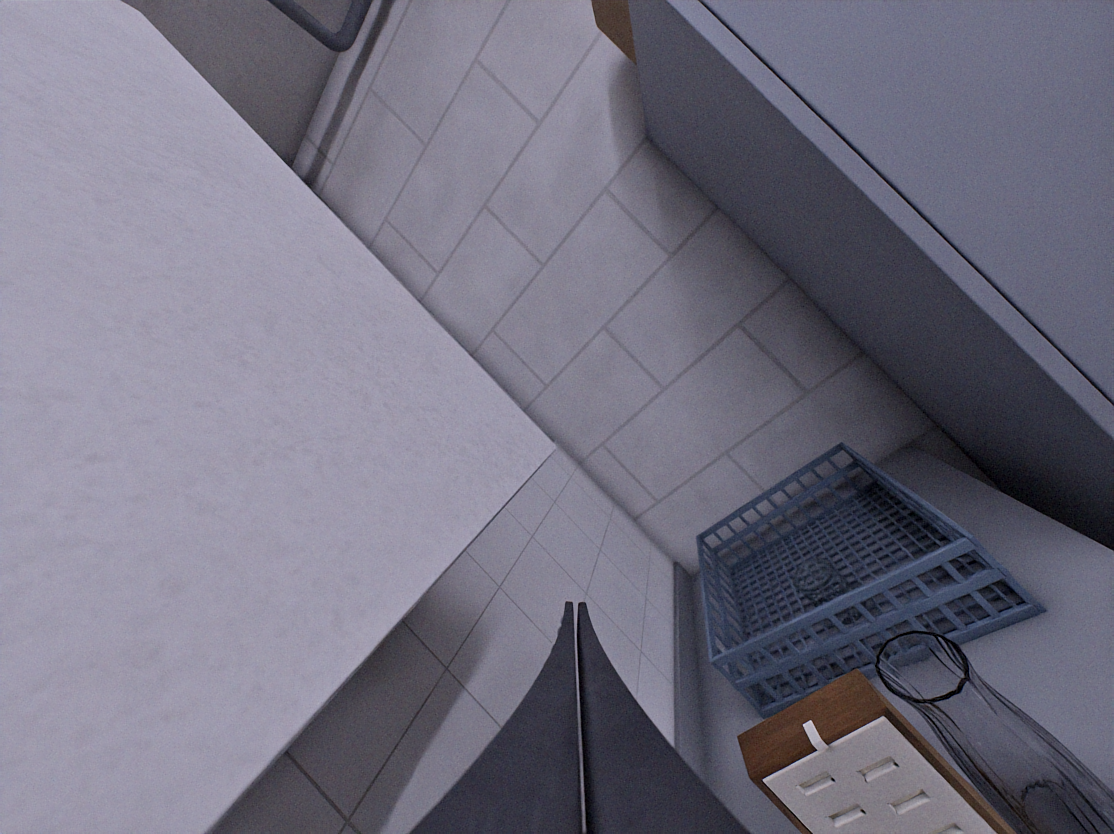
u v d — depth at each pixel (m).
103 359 0.141
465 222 1.013
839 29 0.383
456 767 0.388
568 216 0.929
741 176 0.615
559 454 1.043
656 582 0.932
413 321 0.332
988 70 0.359
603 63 0.827
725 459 0.961
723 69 0.434
